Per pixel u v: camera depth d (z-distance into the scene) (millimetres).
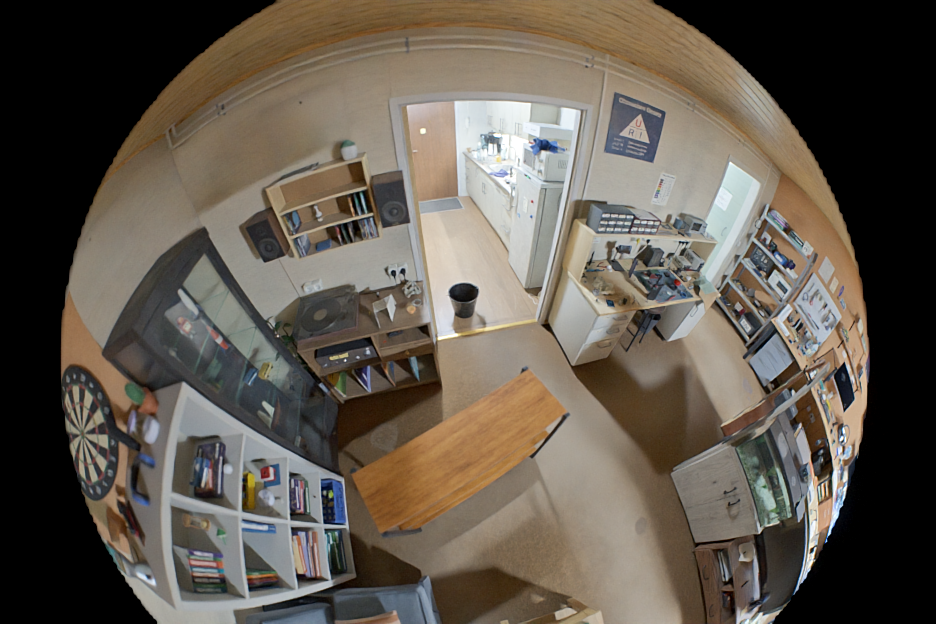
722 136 972
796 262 1397
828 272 838
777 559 494
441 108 3105
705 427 1864
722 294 2904
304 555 1049
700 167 1281
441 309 2754
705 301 1777
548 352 2409
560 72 812
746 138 882
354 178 1152
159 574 206
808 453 733
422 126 3312
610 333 1855
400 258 1667
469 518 1635
